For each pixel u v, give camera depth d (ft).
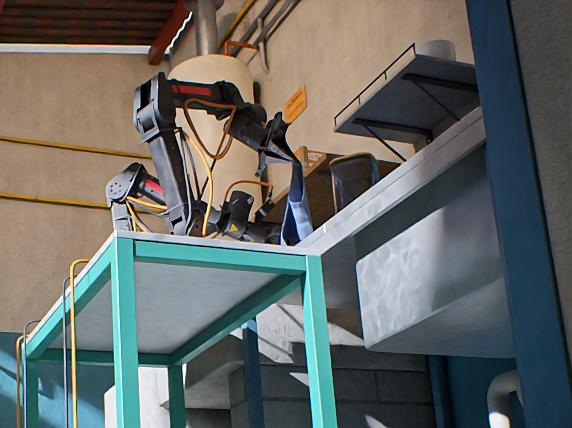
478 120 5.227
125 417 5.716
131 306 5.928
